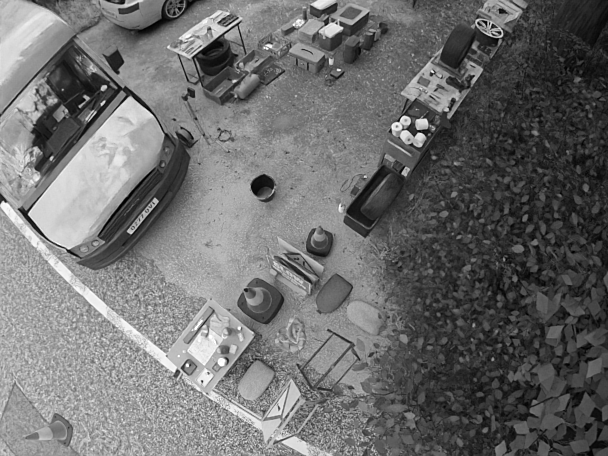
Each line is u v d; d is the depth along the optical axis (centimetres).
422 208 419.6
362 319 373.4
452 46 342.1
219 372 301.0
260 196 428.4
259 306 343.3
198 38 419.6
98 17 579.1
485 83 493.4
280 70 493.7
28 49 224.1
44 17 226.0
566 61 312.3
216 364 302.9
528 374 184.5
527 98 389.3
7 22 226.2
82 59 338.7
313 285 369.6
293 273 341.1
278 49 512.8
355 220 384.1
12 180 303.0
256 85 472.1
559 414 150.4
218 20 432.6
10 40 212.9
